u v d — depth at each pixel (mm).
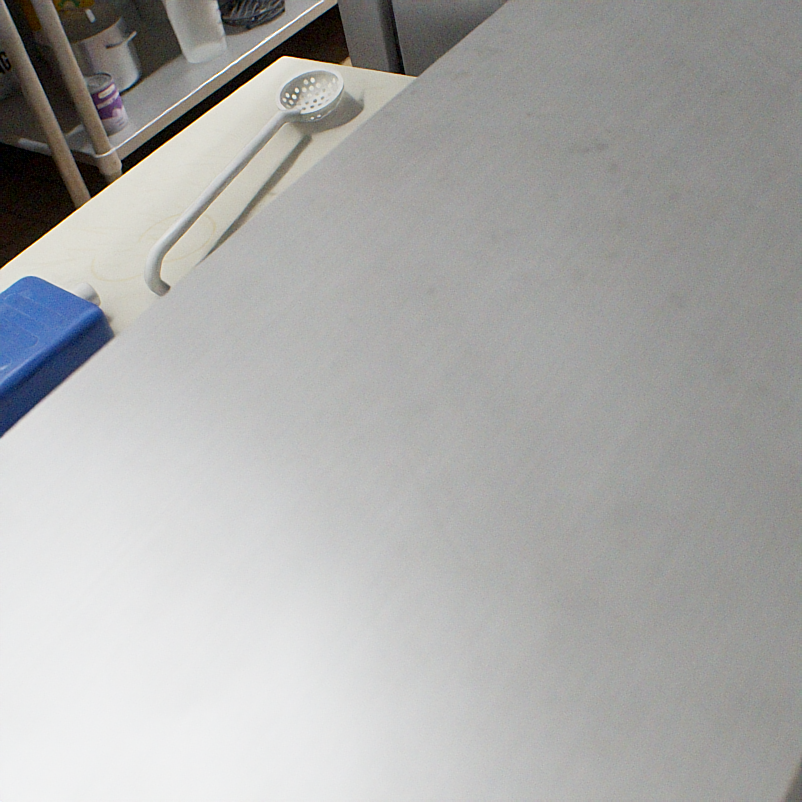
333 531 299
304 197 435
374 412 332
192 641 280
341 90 806
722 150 407
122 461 336
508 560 281
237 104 872
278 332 371
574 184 407
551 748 240
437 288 374
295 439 330
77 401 363
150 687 271
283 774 246
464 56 506
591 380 326
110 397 361
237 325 379
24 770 259
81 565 307
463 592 276
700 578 266
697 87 446
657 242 371
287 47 3089
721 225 372
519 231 390
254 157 799
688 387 316
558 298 358
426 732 248
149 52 2658
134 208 775
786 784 223
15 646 289
